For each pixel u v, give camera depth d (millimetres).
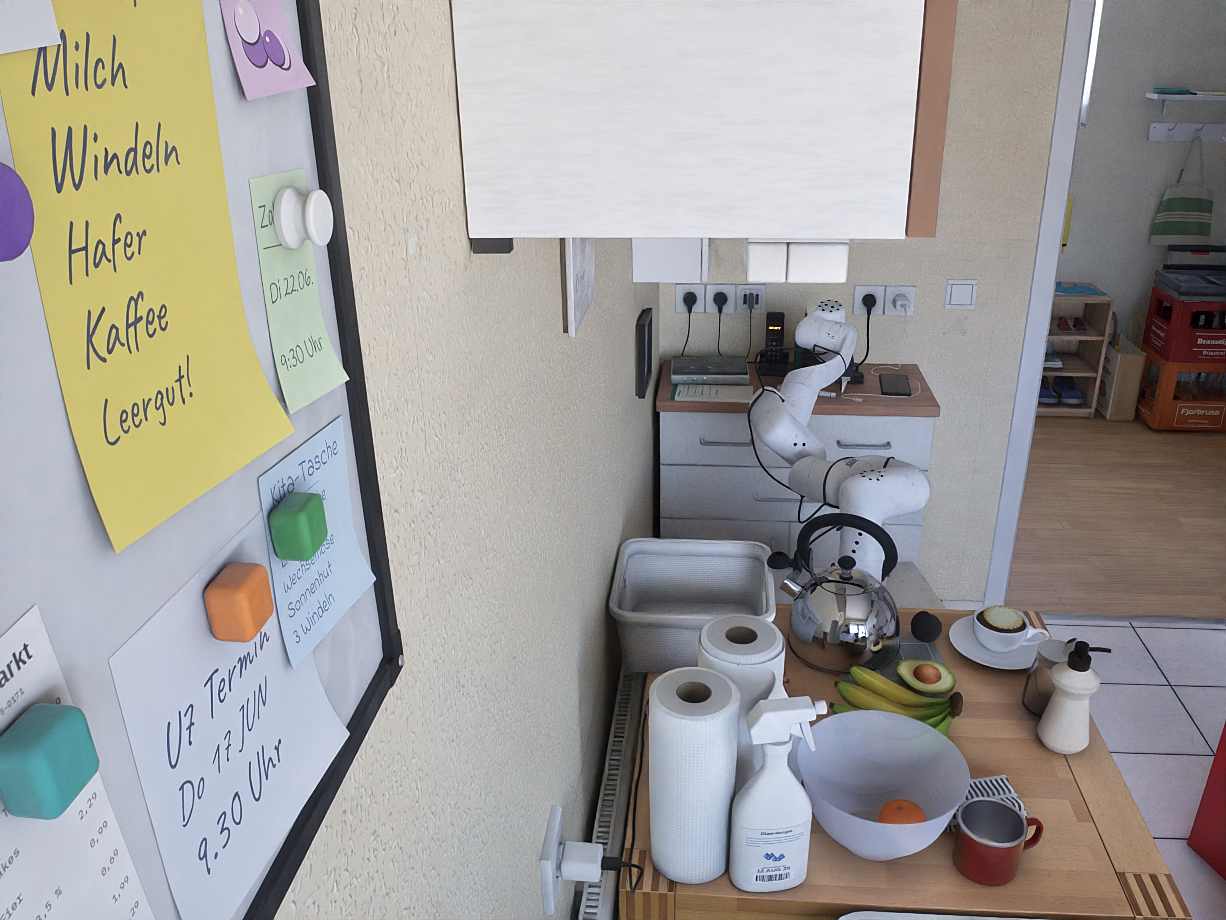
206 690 330
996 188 2554
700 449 2567
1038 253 2602
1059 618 3073
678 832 1187
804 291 2721
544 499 1024
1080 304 4718
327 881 461
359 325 489
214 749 336
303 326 402
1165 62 4273
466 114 651
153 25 287
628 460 1956
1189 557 3402
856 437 2508
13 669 236
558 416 1100
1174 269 4438
